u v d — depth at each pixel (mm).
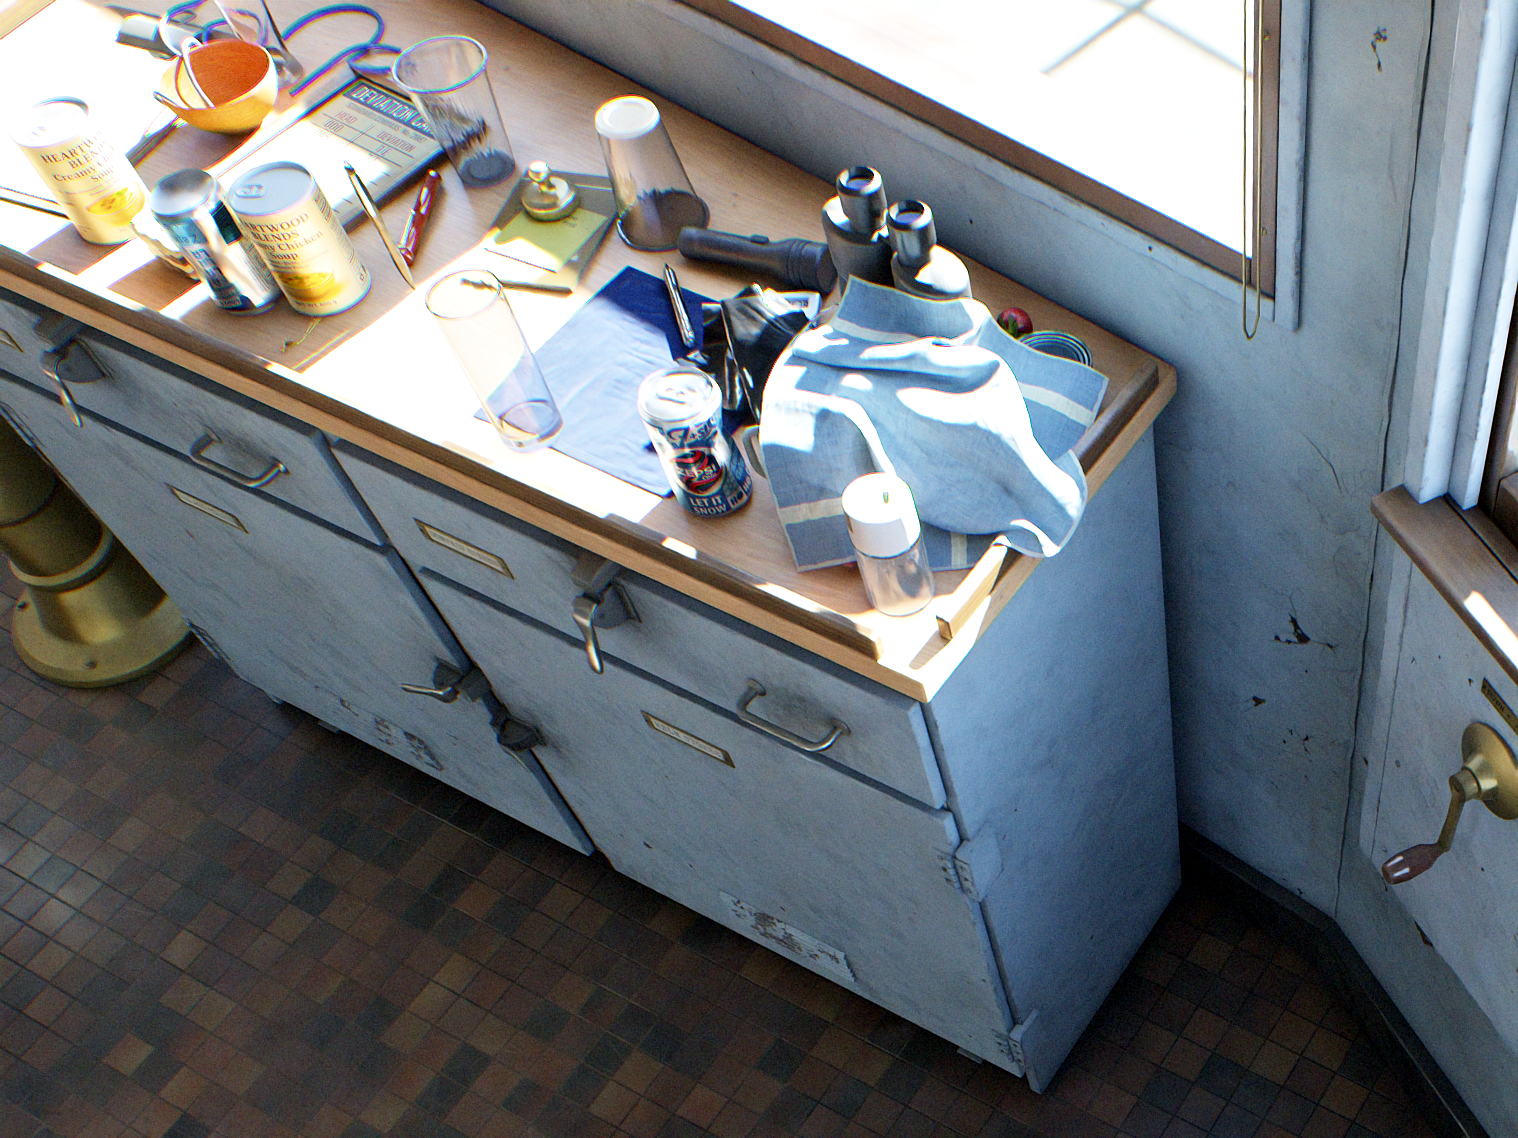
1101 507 1494
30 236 1548
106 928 2250
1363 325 1287
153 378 1569
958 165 1441
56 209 1561
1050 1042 2078
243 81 1619
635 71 1635
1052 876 1815
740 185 1574
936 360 1315
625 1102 2138
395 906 2266
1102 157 1353
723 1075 2156
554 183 1542
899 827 1586
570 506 1360
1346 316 1291
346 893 2275
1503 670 1229
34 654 2425
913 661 1320
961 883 1621
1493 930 1490
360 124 1612
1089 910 1981
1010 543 1341
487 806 2338
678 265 1524
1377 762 1542
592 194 1561
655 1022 2189
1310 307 1308
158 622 2445
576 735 1826
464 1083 2149
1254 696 1831
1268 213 1249
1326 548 1540
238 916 2258
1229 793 2049
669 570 1364
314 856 2301
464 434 1429
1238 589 1686
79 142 1456
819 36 1425
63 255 1536
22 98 1636
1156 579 1691
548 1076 2154
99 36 1680
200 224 1405
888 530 1245
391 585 1721
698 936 2246
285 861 2297
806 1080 2153
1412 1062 2055
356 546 1677
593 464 1412
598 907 2266
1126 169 1346
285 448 1553
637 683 1610
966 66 1406
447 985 2212
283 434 1528
